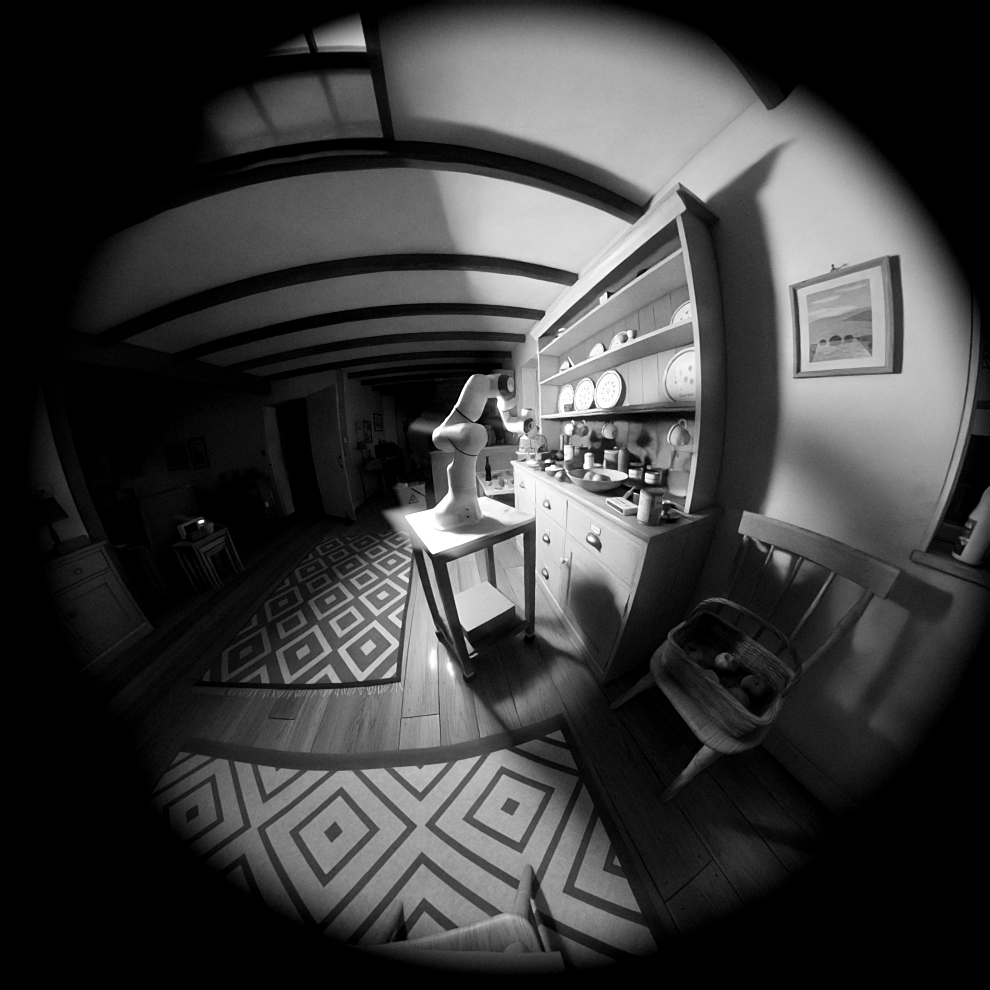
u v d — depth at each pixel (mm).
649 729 546
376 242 801
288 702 549
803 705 277
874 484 217
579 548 980
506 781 431
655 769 401
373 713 625
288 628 949
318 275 832
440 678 855
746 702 279
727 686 368
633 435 1130
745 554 581
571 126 308
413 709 680
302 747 403
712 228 417
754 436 532
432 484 4888
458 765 477
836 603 279
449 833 268
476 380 826
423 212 676
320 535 2323
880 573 171
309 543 2097
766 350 429
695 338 518
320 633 983
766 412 478
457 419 824
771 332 397
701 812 234
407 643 1046
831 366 270
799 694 301
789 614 401
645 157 374
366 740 509
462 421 843
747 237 336
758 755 310
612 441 1314
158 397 1516
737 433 592
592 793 371
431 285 1345
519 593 1521
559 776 439
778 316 361
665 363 832
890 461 182
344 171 366
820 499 347
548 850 230
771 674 312
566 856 211
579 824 288
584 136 339
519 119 293
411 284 1284
